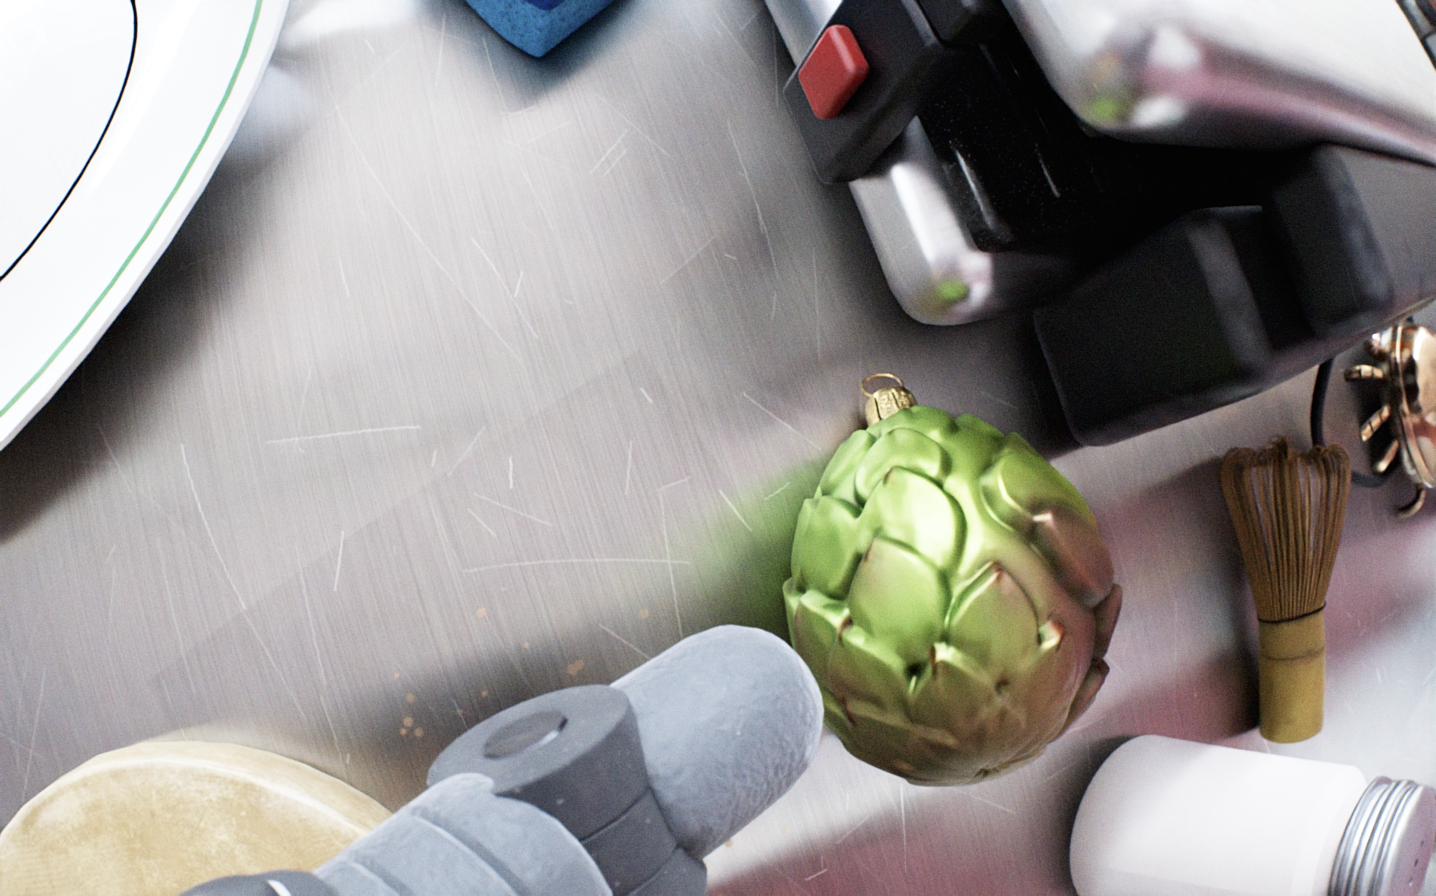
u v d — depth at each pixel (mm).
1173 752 174
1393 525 280
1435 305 368
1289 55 98
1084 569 122
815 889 168
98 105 148
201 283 157
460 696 157
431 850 60
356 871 56
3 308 131
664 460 179
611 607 169
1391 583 271
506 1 175
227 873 111
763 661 89
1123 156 173
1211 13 88
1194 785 156
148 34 155
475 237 177
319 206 168
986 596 118
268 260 162
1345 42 116
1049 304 190
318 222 167
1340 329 126
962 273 165
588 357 179
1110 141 176
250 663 145
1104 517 213
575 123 191
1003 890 181
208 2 156
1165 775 167
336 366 163
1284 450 209
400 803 148
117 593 138
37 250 138
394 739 151
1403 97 131
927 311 177
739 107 205
